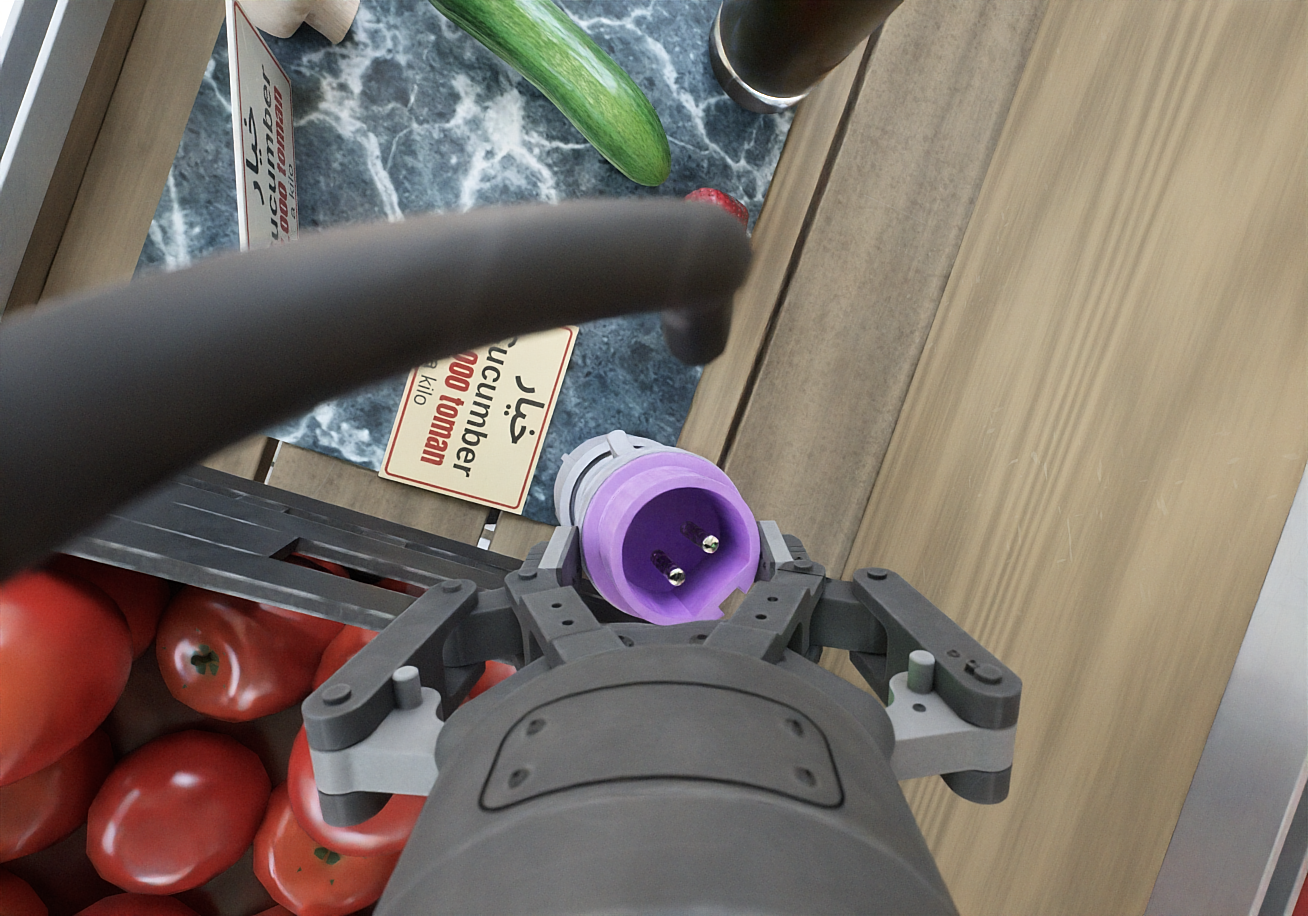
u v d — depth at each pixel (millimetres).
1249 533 200
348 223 315
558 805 68
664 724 78
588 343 348
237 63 241
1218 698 193
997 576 285
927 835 274
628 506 194
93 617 194
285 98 295
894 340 395
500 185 330
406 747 126
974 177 398
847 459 394
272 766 260
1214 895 177
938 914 68
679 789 68
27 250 274
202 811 232
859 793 78
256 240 255
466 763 86
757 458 380
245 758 251
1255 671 186
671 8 343
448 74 320
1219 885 177
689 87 349
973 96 393
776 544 201
